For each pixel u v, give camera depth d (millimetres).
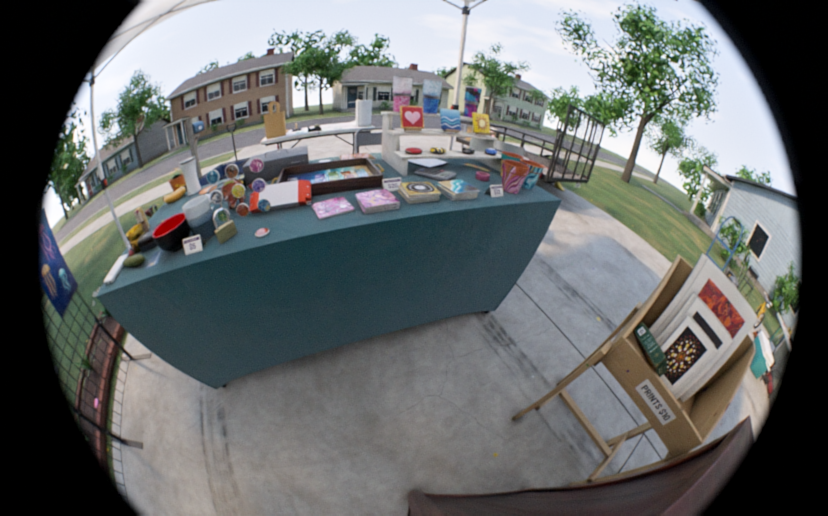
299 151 858
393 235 633
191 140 2265
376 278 711
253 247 463
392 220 600
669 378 346
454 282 916
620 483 201
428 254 742
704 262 311
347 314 767
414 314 954
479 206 712
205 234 460
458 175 949
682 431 191
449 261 812
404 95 847
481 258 887
